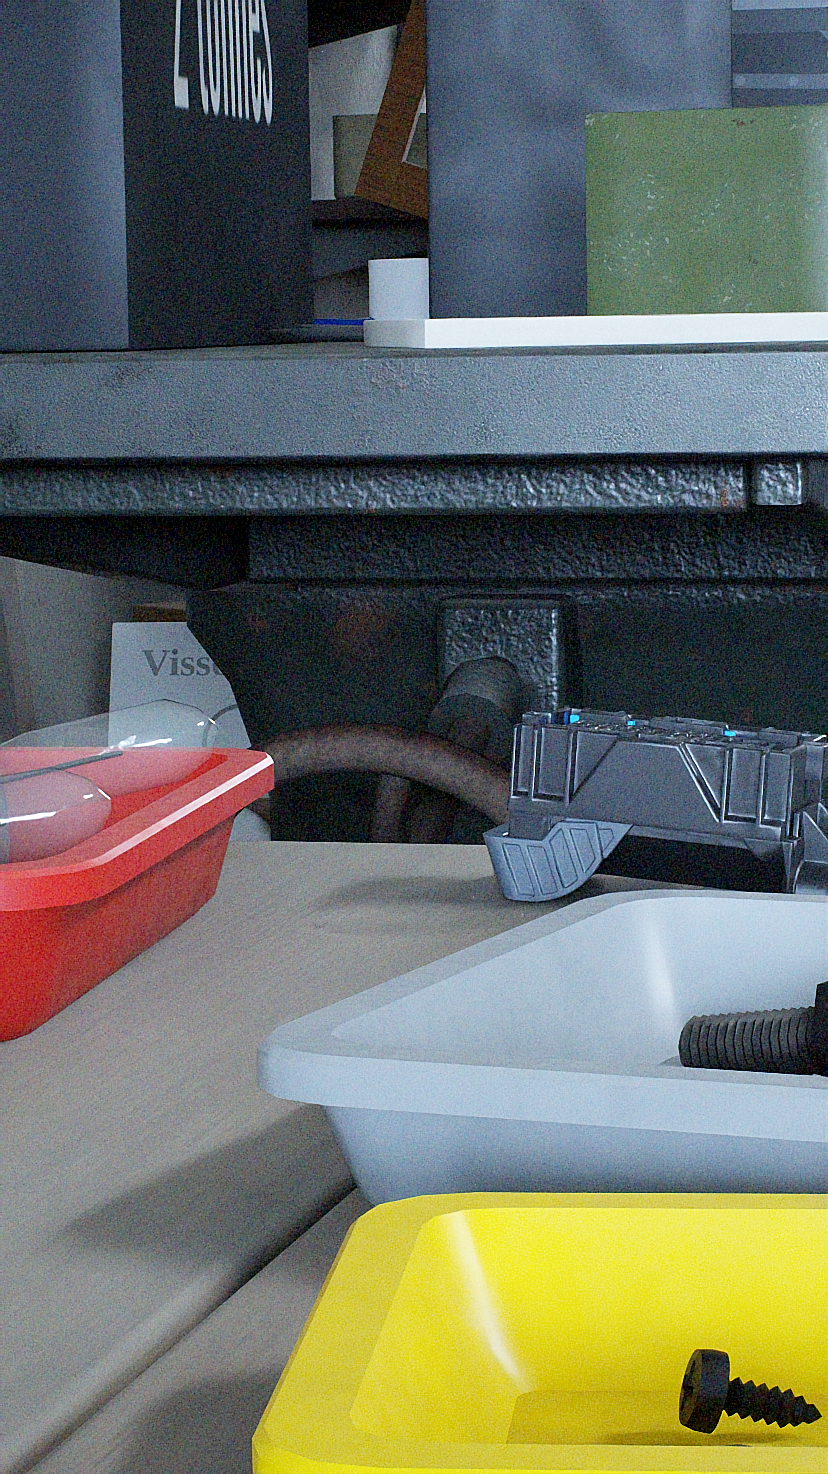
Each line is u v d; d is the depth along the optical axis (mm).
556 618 2241
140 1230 477
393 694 2355
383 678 2345
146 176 1683
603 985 558
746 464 1547
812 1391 390
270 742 1947
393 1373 351
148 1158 518
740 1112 438
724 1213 399
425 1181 466
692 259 1813
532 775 729
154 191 1696
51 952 601
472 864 788
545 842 729
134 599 4076
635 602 2268
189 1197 495
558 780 730
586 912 566
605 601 2272
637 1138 451
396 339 1626
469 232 2088
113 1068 580
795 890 719
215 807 677
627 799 723
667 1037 570
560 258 2086
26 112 1661
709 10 2065
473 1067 452
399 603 2304
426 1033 501
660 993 573
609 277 1829
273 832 2455
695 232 1811
